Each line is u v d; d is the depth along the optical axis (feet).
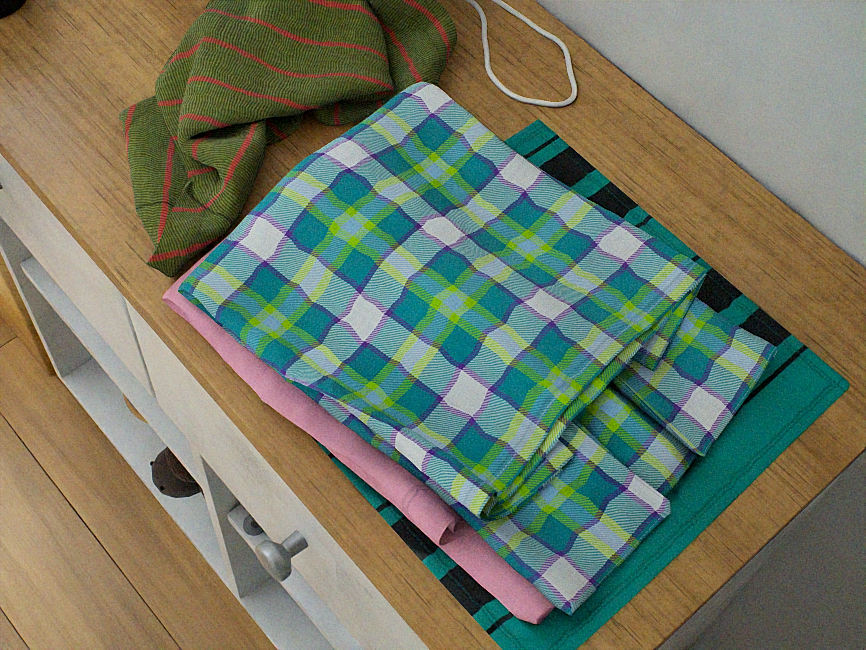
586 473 2.283
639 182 2.727
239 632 4.765
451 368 2.349
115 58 2.845
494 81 2.854
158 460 4.405
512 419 2.294
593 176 2.726
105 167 2.673
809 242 2.661
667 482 2.289
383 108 2.649
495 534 2.180
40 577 4.842
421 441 2.190
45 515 4.981
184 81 2.768
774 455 2.375
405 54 2.859
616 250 2.541
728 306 2.555
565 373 2.320
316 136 2.750
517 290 2.406
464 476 2.154
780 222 2.686
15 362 5.352
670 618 2.193
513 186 2.598
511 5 3.005
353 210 2.463
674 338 2.467
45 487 5.046
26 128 2.720
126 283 2.515
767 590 3.862
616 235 2.556
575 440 2.283
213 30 2.731
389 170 2.544
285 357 2.330
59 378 5.321
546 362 2.325
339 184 2.484
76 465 5.106
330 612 3.695
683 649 4.109
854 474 3.125
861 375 2.486
